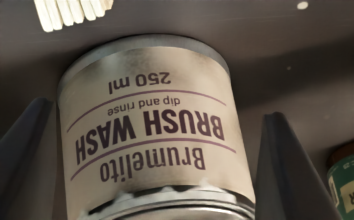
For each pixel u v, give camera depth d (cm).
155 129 30.4
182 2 31.6
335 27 34.4
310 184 9.2
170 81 31.8
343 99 39.5
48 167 10.7
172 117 30.8
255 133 41.1
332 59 36.4
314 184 9.2
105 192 29.7
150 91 31.4
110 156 30.3
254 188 46.5
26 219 9.5
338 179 42.8
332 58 36.3
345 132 42.4
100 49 32.9
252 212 30.5
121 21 32.1
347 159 42.7
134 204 28.7
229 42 34.3
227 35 33.8
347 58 36.5
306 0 32.6
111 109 31.3
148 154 29.8
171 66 32.2
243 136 41.2
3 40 32.0
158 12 31.9
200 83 32.4
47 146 10.5
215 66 33.9
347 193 42.1
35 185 9.8
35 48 32.7
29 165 9.4
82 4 29.0
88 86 32.5
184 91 31.7
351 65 37.1
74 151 31.9
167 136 30.3
